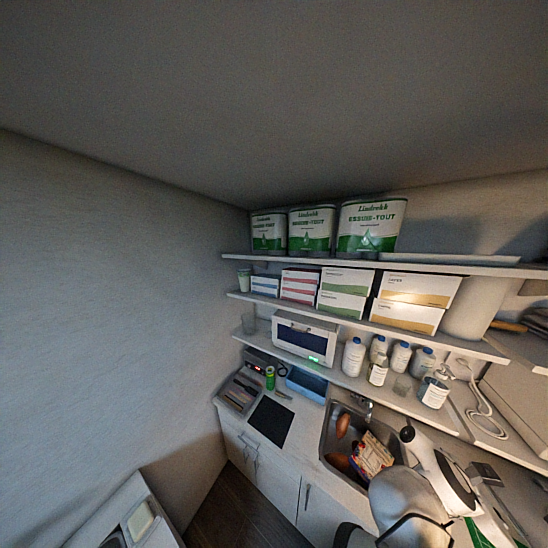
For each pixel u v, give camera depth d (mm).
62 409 439
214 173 491
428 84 217
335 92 230
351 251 574
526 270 333
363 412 895
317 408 915
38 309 379
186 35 169
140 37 171
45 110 265
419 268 424
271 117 275
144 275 561
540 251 492
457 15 152
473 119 275
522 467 679
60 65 198
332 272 588
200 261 756
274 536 948
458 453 721
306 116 273
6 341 349
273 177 516
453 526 532
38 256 367
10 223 332
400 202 477
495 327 515
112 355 517
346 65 195
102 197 442
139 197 514
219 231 829
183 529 948
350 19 156
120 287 508
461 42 172
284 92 230
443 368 534
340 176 504
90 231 432
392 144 344
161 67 199
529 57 185
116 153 389
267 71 203
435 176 497
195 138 331
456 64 193
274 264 1043
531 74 203
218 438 1117
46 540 452
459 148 356
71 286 418
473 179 516
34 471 412
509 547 364
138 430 627
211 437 1045
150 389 643
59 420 437
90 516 534
